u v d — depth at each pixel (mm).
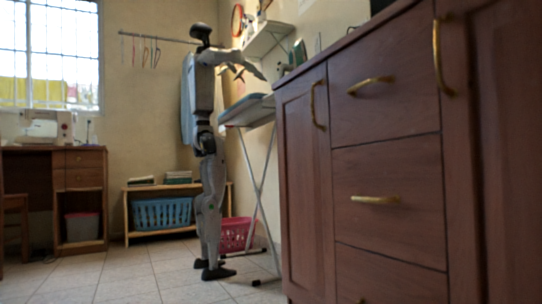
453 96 558
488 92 510
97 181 2427
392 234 704
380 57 724
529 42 452
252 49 2159
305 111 1039
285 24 1843
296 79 1086
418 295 642
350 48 821
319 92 959
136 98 2997
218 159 1698
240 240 2260
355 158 814
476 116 532
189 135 2834
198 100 1742
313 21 1684
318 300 991
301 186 1075
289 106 1150
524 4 459
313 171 1004
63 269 1997
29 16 2661
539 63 442
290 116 1134
